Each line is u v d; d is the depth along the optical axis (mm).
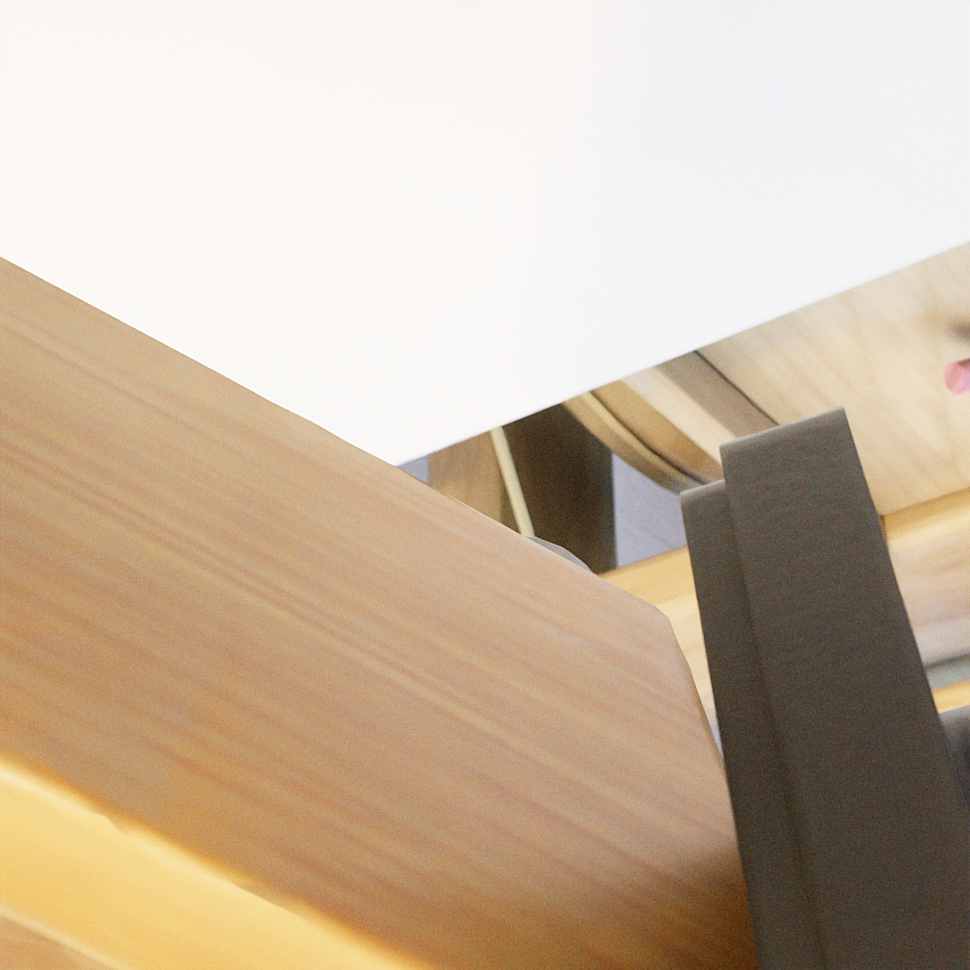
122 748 73
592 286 358
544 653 94
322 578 90
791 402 584
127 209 339
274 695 81
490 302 362
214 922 72
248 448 96
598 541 805
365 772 79
